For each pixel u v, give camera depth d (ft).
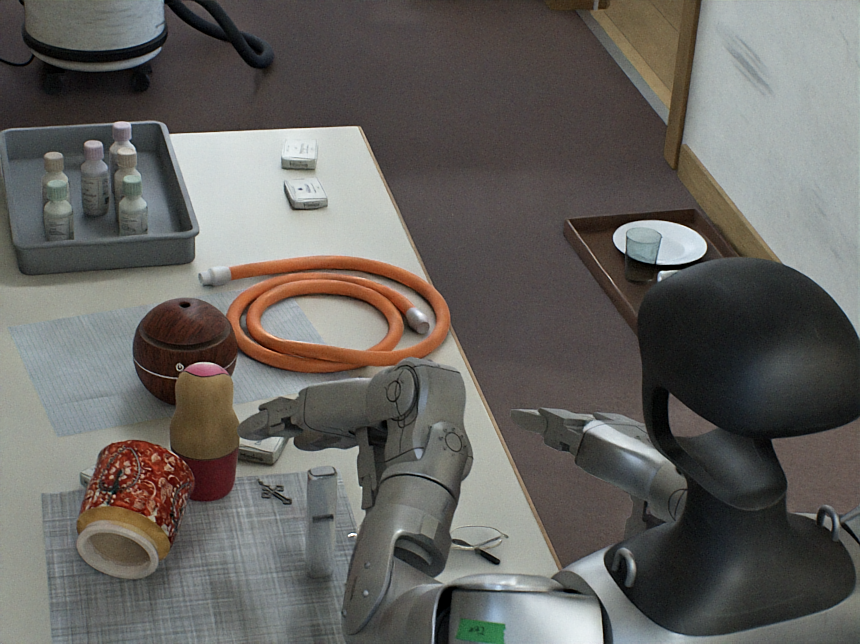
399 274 6.468
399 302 6.279
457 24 16.396
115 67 14.386
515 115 14.723
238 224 6.816
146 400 5.750
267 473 5.446
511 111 14.788
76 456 5.469
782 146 12.088
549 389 11.175
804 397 3.279
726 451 3.695
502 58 15.757
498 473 5.511
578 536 9.901
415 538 4.240
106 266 6.445
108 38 14.229
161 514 4.879
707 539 3.571
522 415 4.832
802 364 3.278
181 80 14.969
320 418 4.696
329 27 16.164
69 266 6.408
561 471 10.424
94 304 6.250
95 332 6.089
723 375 3.304
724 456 3.682
